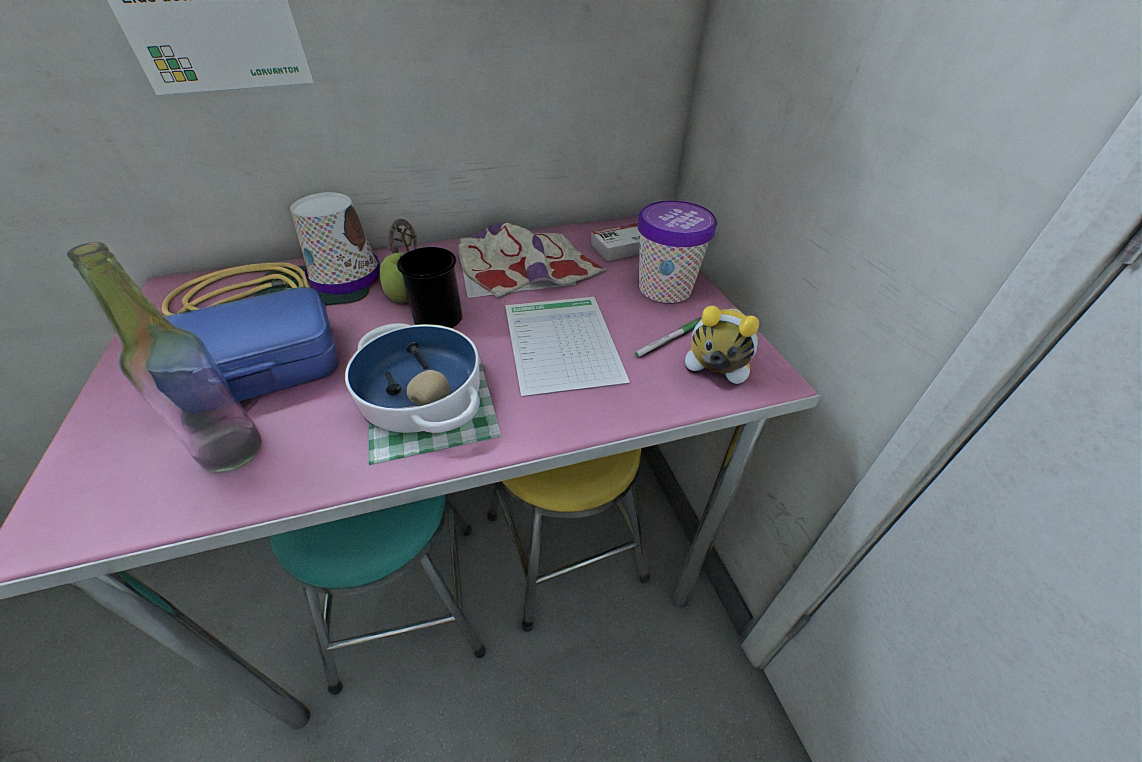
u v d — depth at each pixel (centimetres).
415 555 83.0
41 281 80.7
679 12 81.3
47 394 93.6
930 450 56.7
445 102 80.2
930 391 55.0
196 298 80.0
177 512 51.4
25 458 101.2
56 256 78.9
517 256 86.8
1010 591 52.3
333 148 80.0
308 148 79.0
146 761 95.2
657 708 102.4
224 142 75.3
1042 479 47.3
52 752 96.1
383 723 100.0
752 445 75.6
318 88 74.2
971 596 56.7
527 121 85.8
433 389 59.1
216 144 75.2
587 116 88.1
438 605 117.3
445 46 75.2
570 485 88.9
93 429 59.6
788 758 96.5
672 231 71.3
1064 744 50.0
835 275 66.7
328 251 76.0
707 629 113.9
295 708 95.1
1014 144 44.2
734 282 89.4
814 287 70.8
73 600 117.3
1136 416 39.9
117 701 102.4
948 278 52.1
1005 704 55.3
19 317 83.3
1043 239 42.3
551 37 78.4
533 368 68.1
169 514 51.2
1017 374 47.5
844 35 58.4
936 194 51.6
